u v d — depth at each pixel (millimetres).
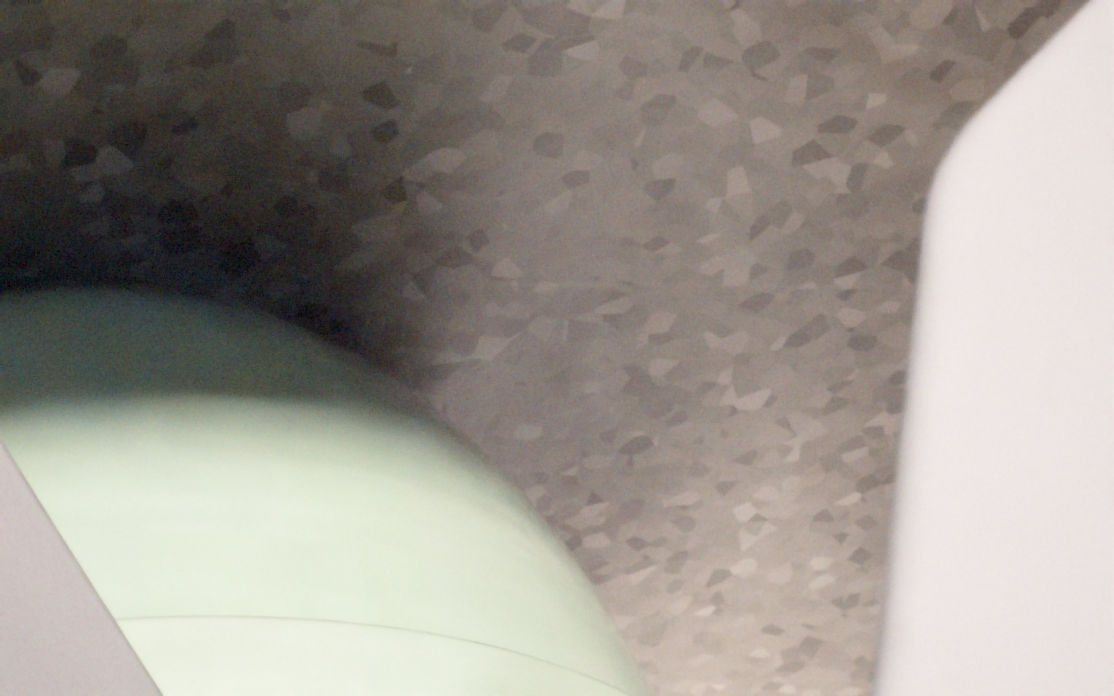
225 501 160
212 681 143
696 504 245
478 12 186
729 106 200
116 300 184
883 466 247
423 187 200
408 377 219
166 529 156
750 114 201
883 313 226
